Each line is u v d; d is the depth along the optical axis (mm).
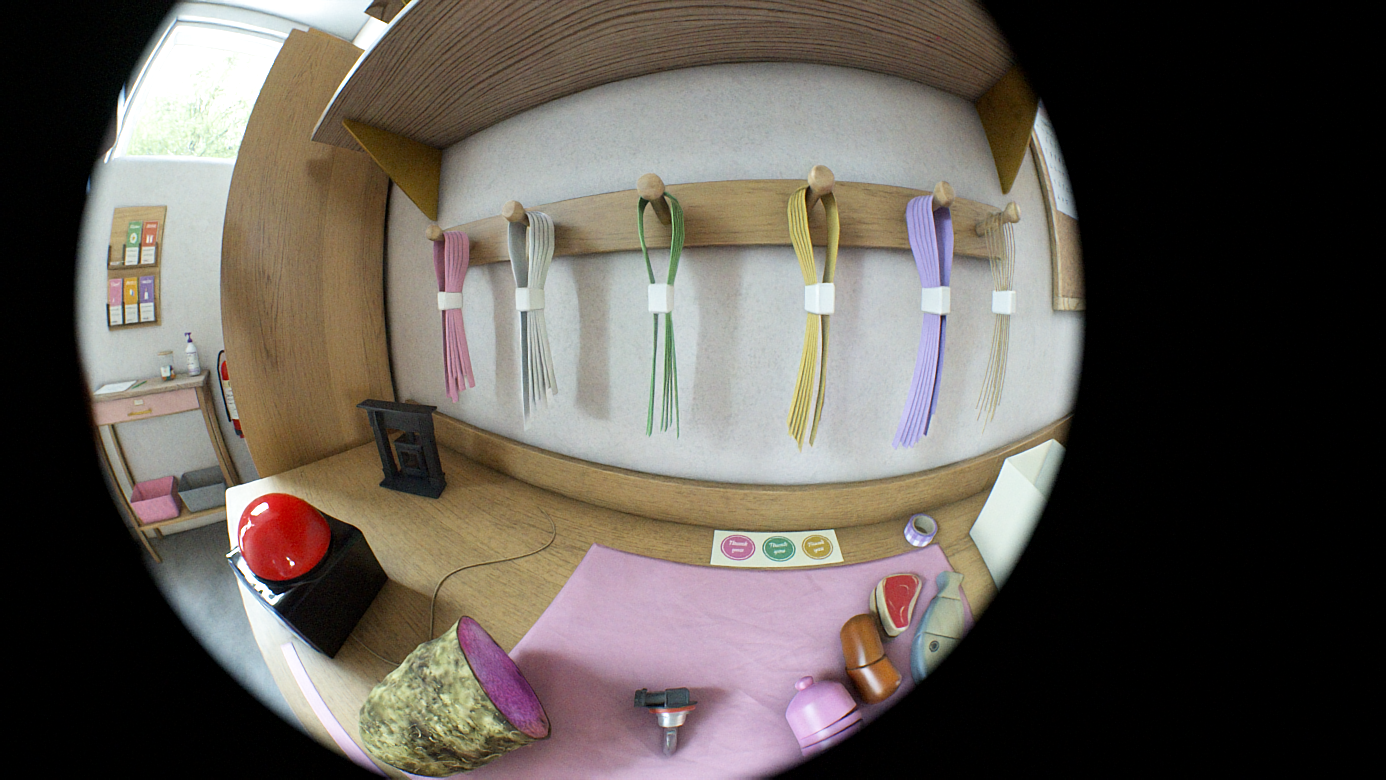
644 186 186
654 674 81
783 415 221
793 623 87
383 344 496
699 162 244
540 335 276
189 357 431
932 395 103
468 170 385
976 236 83
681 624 125
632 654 103
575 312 317
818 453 201
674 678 74
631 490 281
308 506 123
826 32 114
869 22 70
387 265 511
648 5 151
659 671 83
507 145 349
